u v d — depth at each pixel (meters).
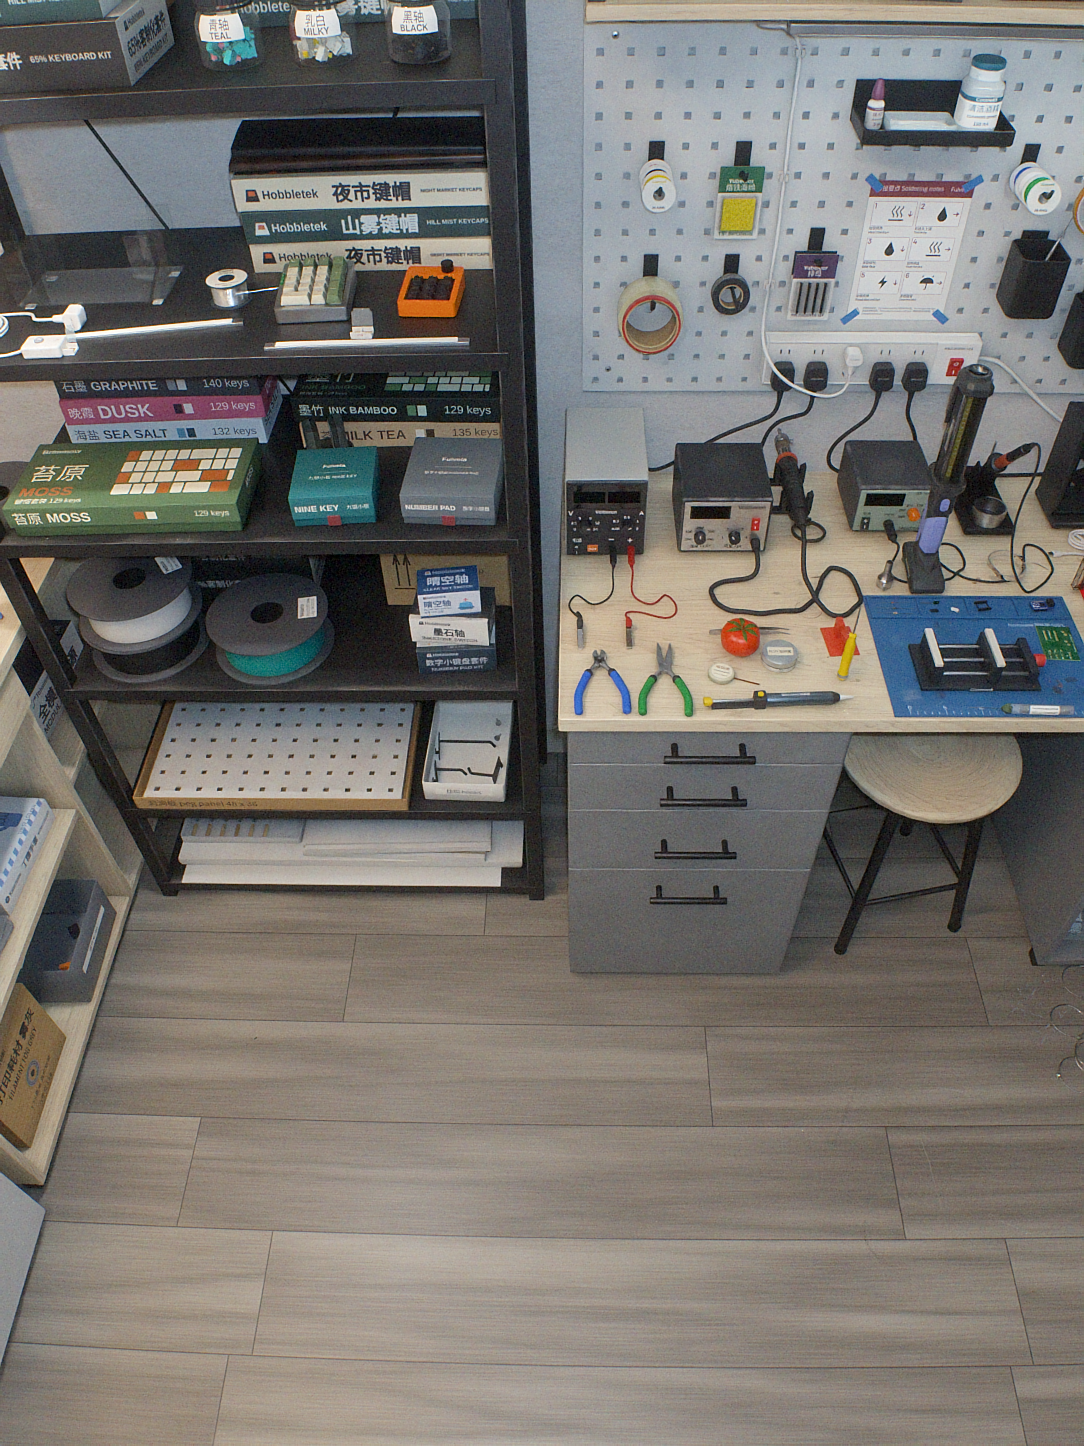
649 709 1.452
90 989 1.951
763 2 1.129
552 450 1.819
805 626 1.557
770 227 1.501
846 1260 1.667
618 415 1.680
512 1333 1.609
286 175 1.318
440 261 1.390
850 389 1.693
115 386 1.562
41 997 1.940
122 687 1.703
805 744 1.490
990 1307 1.611
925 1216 1.708
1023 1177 1.744
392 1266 1.679
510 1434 1.516
